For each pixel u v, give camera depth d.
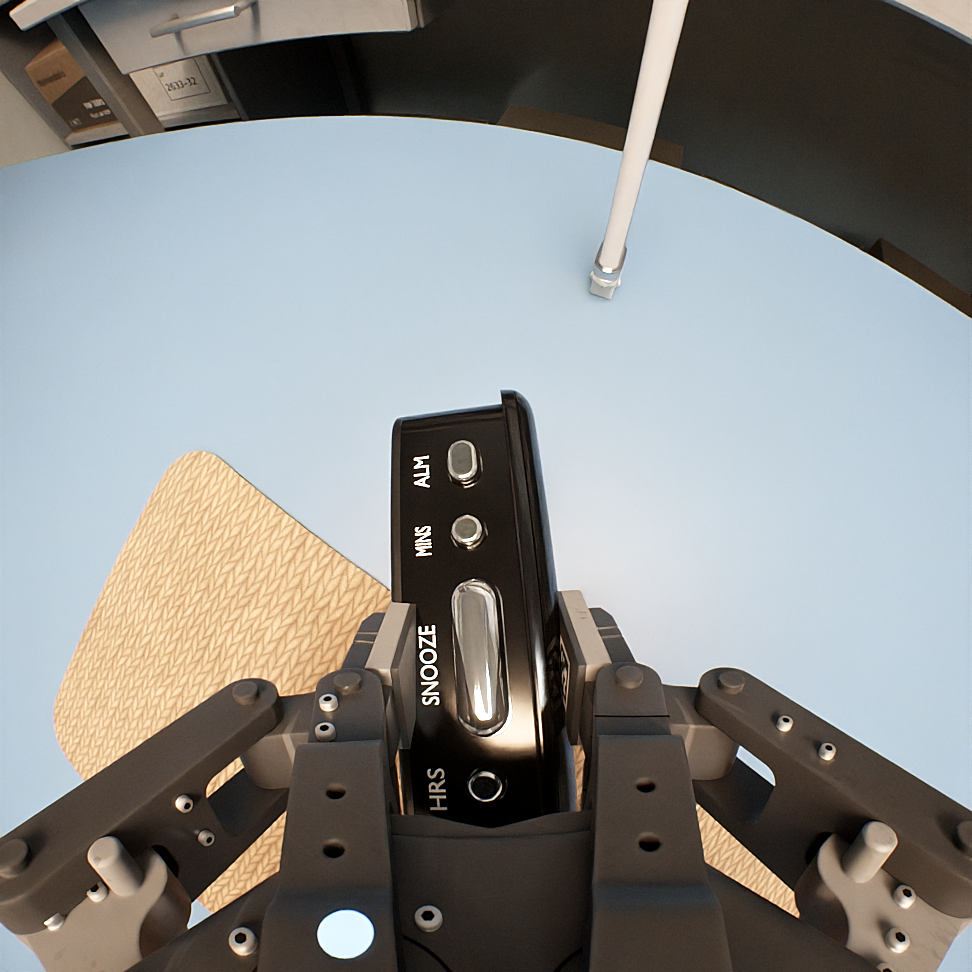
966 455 0.203
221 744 0.057
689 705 0.073
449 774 0.093
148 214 0.297
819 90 0.504
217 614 0.204
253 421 0.233
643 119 0.122
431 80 0.816
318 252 0.261
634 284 0.241
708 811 0.065
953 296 0.549
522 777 0.091
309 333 0.244
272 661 0.197
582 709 0.085
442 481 0.124
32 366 0.266
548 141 0.279
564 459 0.218
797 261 0.244
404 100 0.894
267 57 0.617
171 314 0.260
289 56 0.662
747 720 0.060
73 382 0.255
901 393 0.217
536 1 0.561
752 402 0.220
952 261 0.631
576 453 0.218
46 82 0.580
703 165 0.805
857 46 0.397
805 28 0.417
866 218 0.690
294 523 0.213
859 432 0.212
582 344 0.233
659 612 0.198
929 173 0.510
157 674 0.197
